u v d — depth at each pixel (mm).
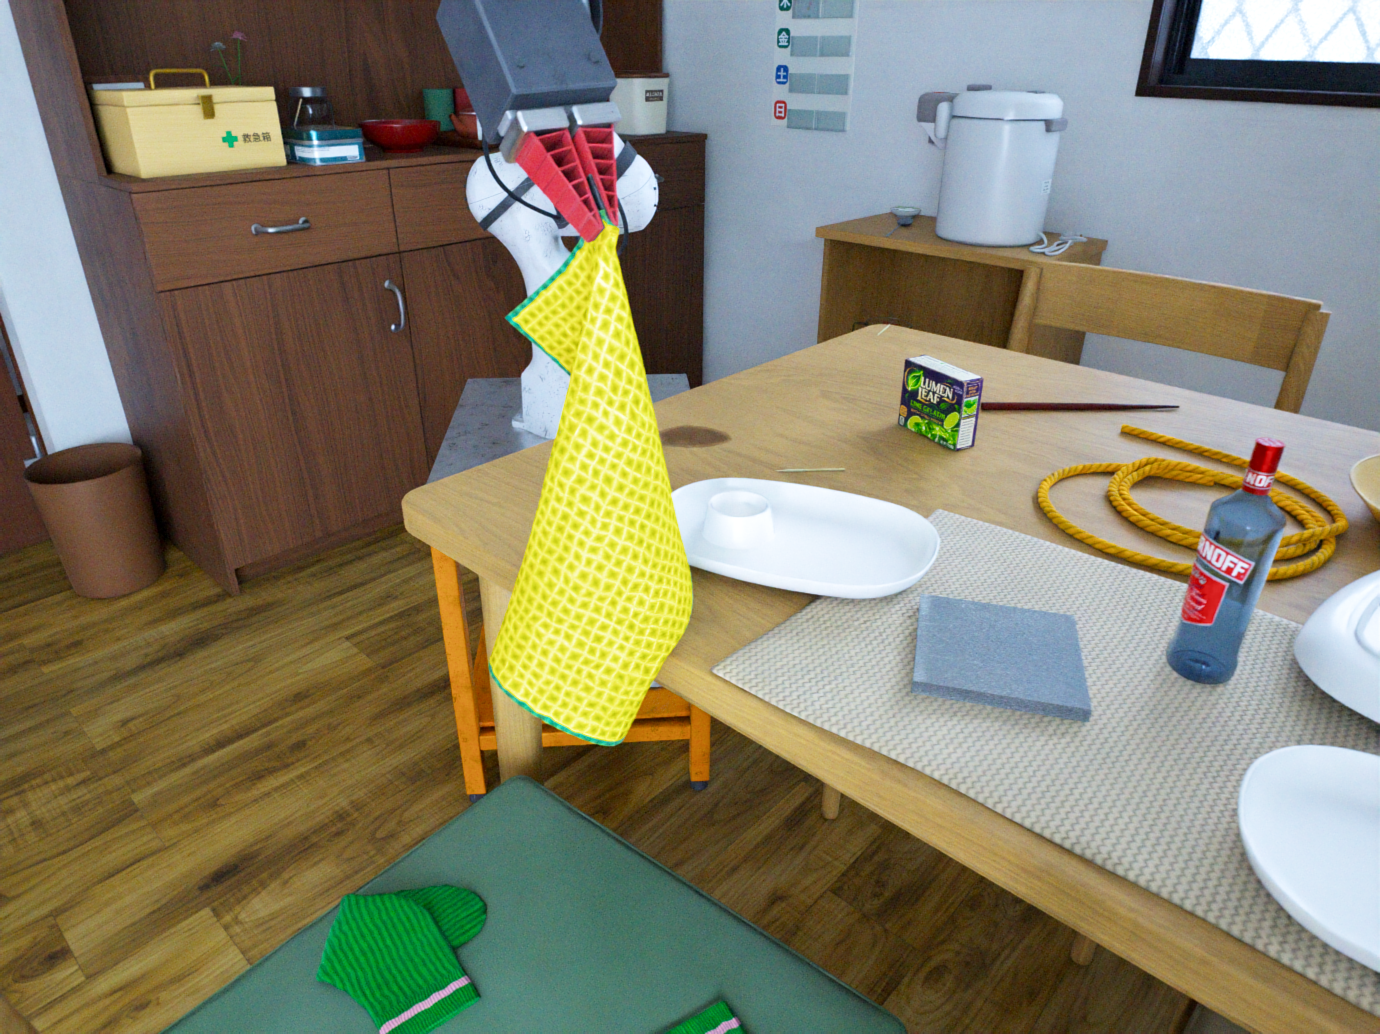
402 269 1960
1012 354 1168
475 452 1261
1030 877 437
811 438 906
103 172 1631
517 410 1410
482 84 488
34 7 1569
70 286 1884
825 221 2401
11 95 1708
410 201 1922
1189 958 391
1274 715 524
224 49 1947
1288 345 1149
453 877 737
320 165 1759
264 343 1786
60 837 1326
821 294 2105
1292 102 1629
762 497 704
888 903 1239
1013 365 1126
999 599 637
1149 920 401
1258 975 376
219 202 1642
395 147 1956
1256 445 496
